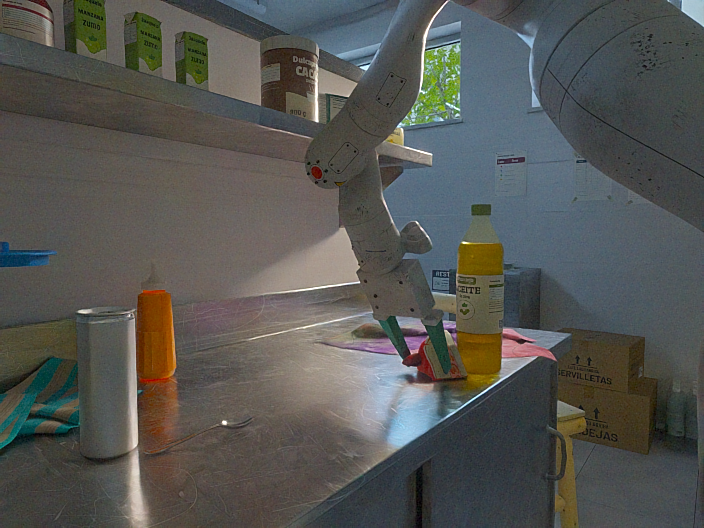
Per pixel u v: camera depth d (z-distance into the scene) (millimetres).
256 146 1055
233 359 965
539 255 3257
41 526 411
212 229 1083
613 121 281
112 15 891
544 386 1173
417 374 860
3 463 524
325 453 548
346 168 654
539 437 1153
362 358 972
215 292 1096
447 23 3555
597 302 3066
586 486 2219
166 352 827
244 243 1158
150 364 815
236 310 1110
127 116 789
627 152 283
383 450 555
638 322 2941
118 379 530
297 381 819
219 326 1073
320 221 1375
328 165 657
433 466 715
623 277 2976
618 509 2032
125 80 662
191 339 1017
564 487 1857
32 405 637
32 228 799
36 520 419
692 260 2772
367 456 540
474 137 3478
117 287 916
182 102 733
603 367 2653
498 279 840
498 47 3349
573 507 1858
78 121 824
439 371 832
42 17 649
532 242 3279
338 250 1445
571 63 301
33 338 781
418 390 771
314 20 4183
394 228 740
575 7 312
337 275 1445
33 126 795
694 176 263
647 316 2913
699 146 257
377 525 639
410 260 758
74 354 832
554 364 1230
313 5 3911
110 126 861
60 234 834
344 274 1472
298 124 935
